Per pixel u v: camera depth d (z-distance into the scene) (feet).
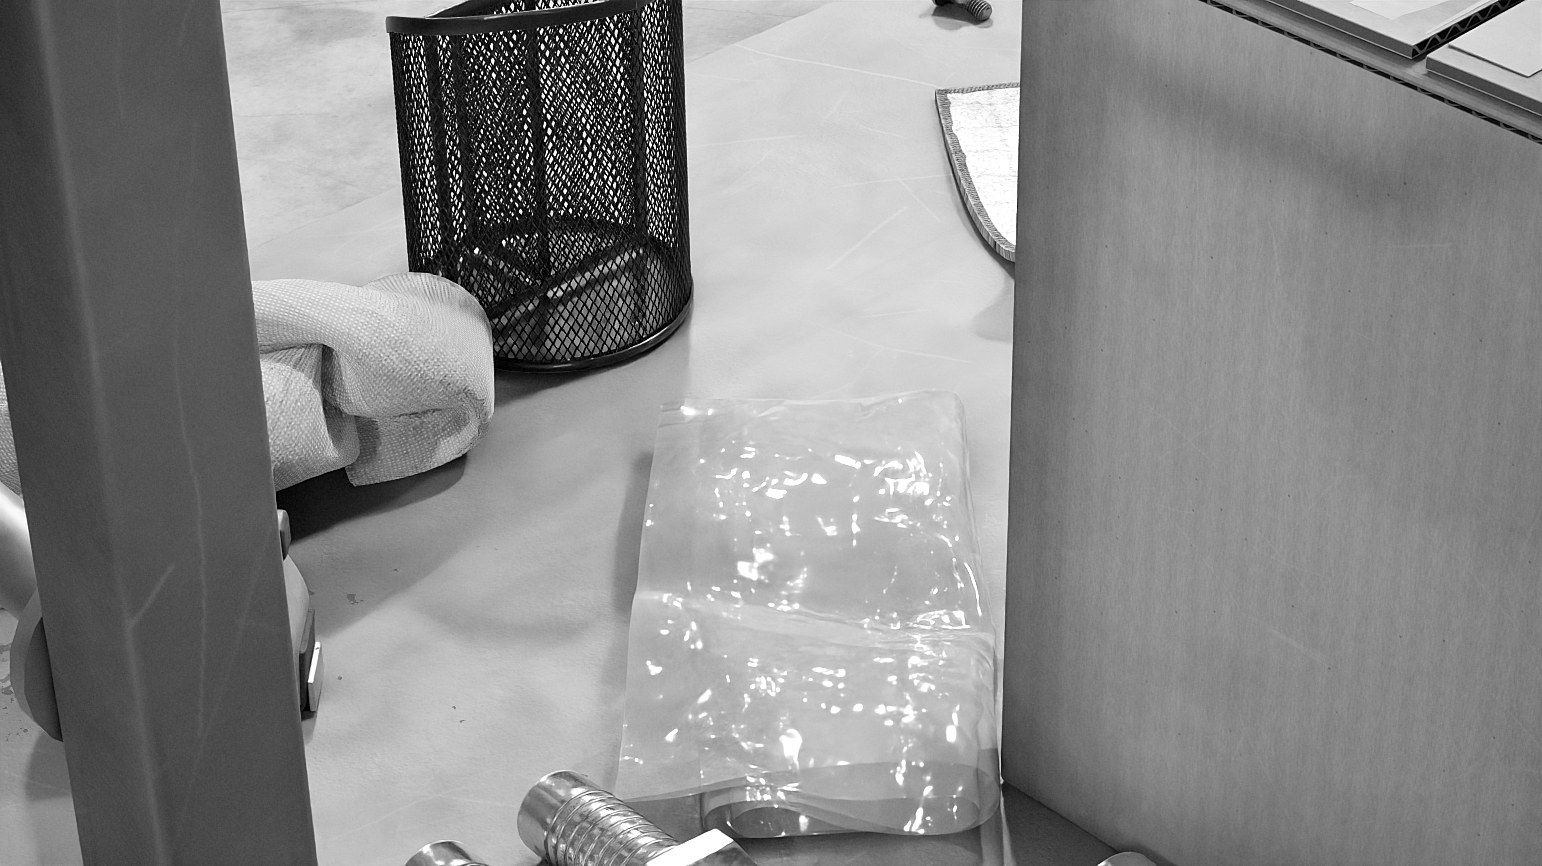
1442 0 2.618
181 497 2.345
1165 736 3.085
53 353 2.280
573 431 3.804
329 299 3.594
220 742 2.467
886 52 4.523
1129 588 3.039
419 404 3.654
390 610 3.539
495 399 3.858
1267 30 2.654
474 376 3.670
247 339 2.327
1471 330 2.622
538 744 3.357
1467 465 2.682
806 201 4.208
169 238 2.245
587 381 3.886
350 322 3.583
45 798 3.299
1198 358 2.856
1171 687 3.052
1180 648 3.022
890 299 4.020
